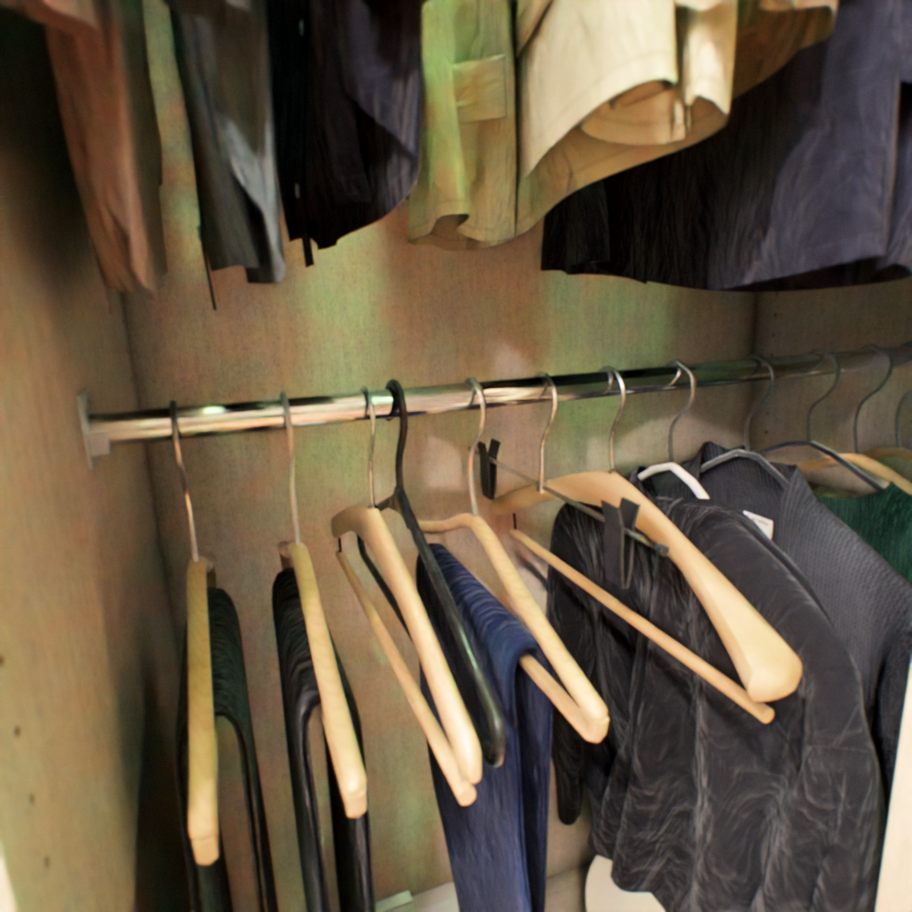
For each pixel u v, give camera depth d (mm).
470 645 420
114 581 475
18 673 262
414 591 448
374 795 959
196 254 726
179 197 708
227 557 808
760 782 575
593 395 582
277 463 806
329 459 829
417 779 981
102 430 442
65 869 290
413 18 303
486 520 931
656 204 641
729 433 1064
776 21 375
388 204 387
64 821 297
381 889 999
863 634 546
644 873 766
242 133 327
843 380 903
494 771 538
